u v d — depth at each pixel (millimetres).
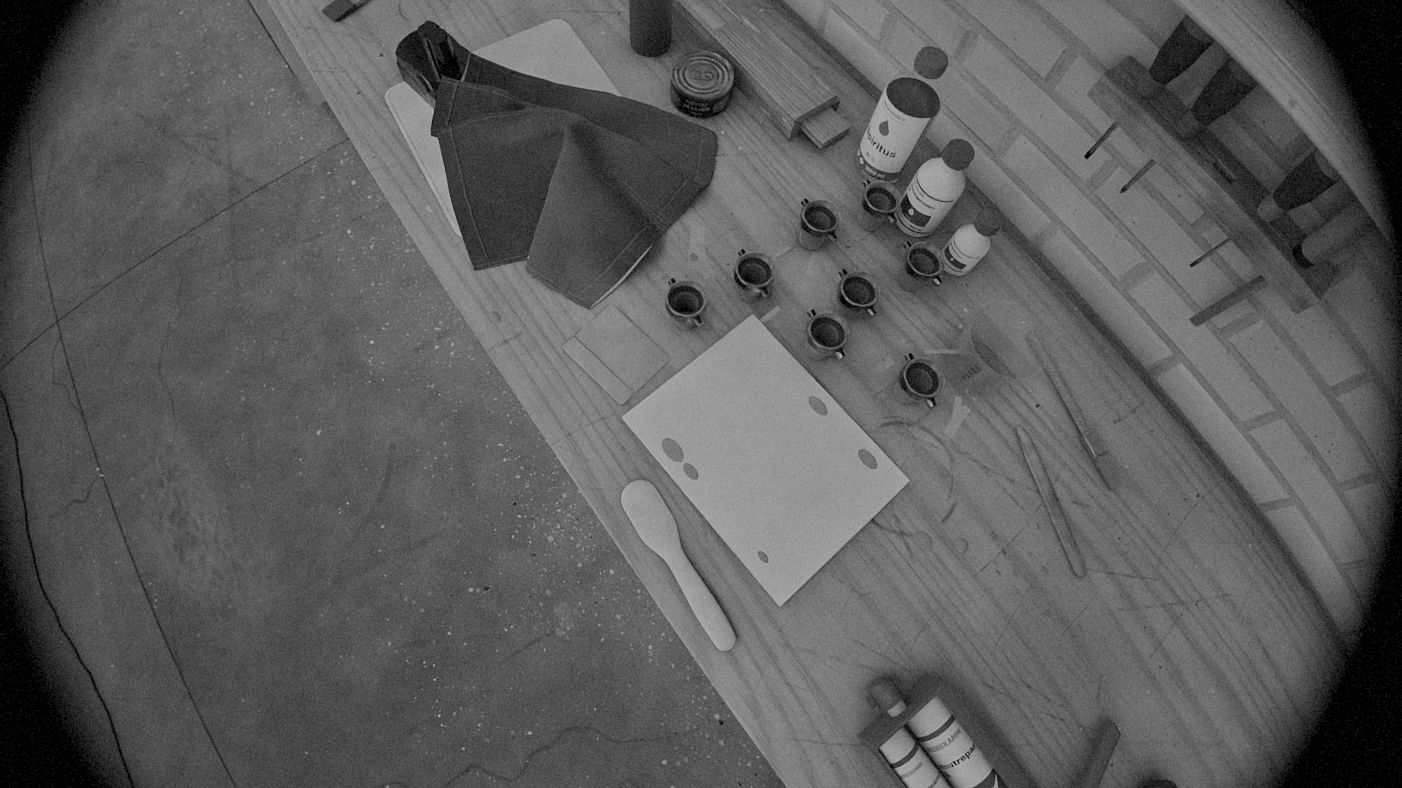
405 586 1435
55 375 1548
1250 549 677
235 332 1623
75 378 1550
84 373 1556
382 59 853
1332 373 533
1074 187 698
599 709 1371
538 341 719
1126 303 722
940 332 751
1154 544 675
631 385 704
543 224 745
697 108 820
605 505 660
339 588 1423
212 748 1277
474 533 1486
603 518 655
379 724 1329
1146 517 685
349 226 1751
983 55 697
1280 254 485
